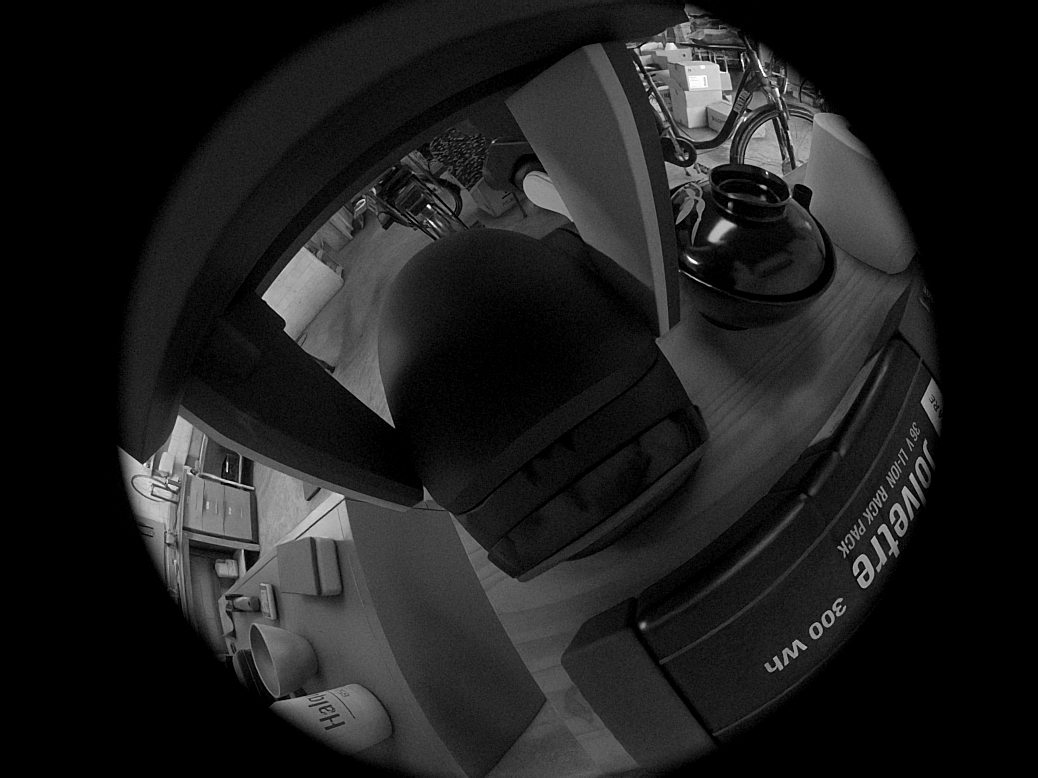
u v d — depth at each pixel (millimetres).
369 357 1915
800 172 194
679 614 85
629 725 65
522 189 539
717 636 73
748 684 54
